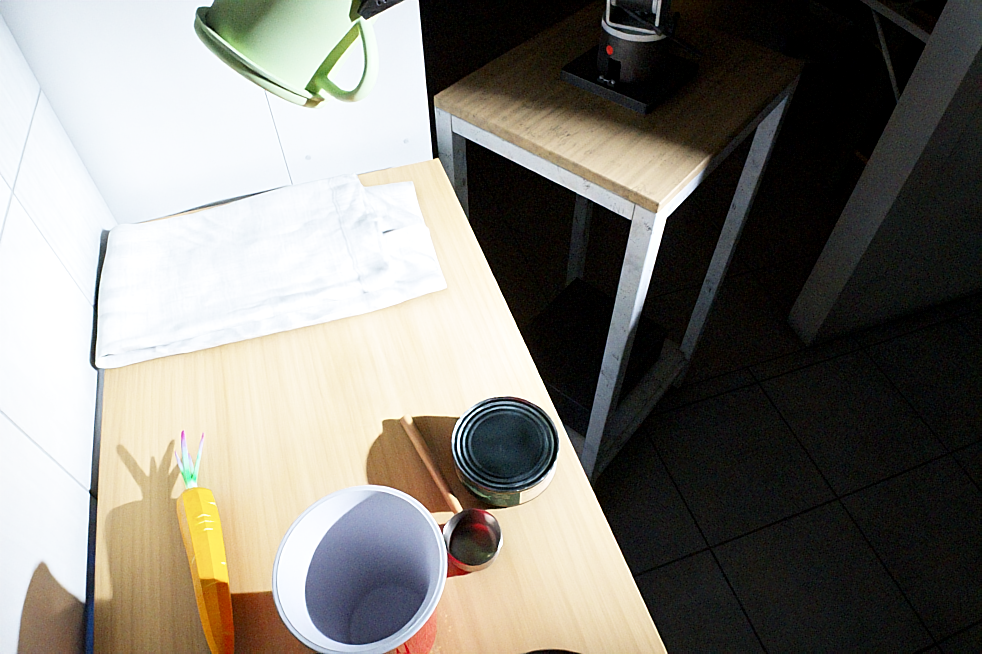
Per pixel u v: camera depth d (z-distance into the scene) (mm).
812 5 2881
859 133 1864
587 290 1449
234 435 547
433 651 438
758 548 1320
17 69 569
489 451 504
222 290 643
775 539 1332
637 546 1328
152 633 444
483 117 829
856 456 1452
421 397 571
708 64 916
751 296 1770
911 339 1669
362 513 381
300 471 526
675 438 1490
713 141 794
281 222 707
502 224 1963
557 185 2081
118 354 595
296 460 532
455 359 598
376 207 726
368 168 822
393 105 767
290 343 611
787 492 1399
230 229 701
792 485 1410
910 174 1222
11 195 510
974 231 1488
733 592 1265
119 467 528
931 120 1141
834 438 1483
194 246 685
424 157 837
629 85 850
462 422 519
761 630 1216
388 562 431
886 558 1300
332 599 409
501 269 1841
